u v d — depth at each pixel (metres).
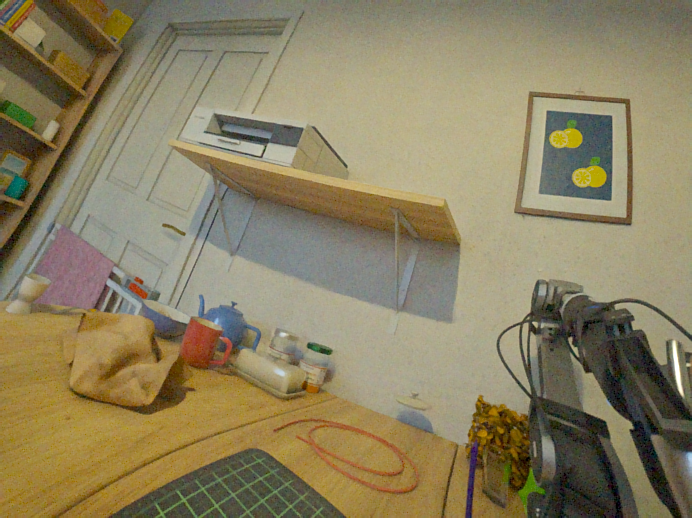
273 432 0.494
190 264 1.201
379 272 1.012
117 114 1.892
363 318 0.945
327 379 0.865
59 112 1.890
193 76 1.943
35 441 0.325
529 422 0.428
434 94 1.300
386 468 0.489
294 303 1.025
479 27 1.405
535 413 0.417
